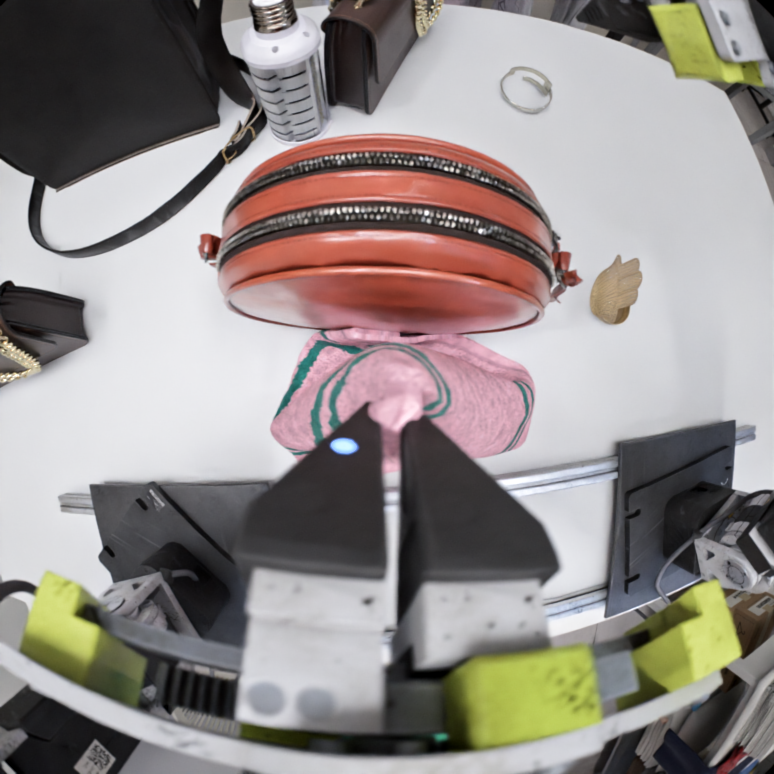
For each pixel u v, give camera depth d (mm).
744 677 514
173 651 59
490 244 166
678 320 367
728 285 370
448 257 163
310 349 339
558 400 363
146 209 346
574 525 366
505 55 356
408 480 90
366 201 154
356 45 244
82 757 86
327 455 87
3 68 115
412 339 305
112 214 344
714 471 336
